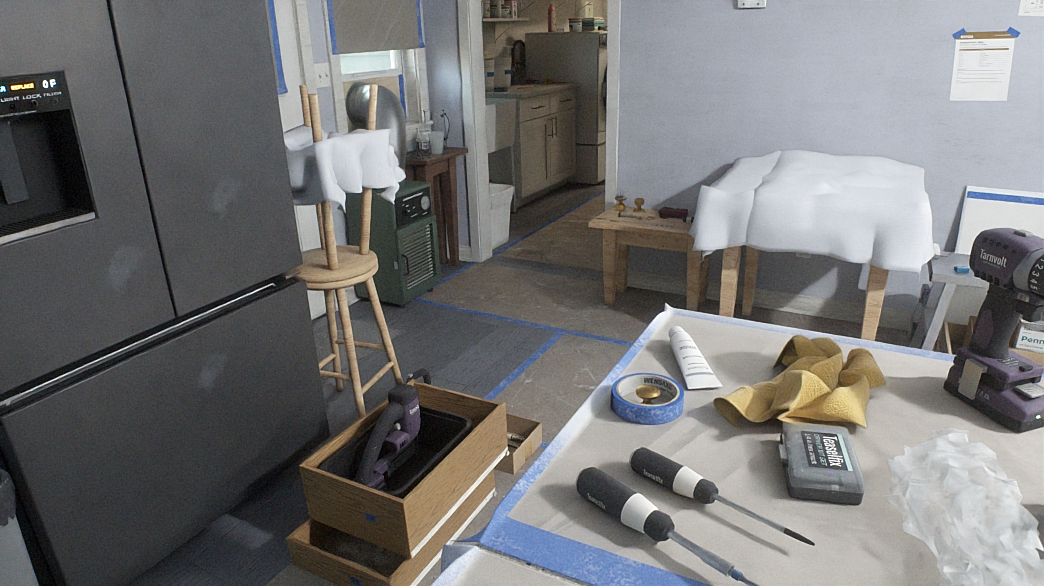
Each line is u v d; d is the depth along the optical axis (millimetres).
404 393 1992
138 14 1480
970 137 2773
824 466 700
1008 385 803
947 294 2444
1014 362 821
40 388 1751
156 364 1667
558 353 3030
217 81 1696
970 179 2826
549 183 5702
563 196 5781
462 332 3265
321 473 1786
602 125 6011
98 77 1425
